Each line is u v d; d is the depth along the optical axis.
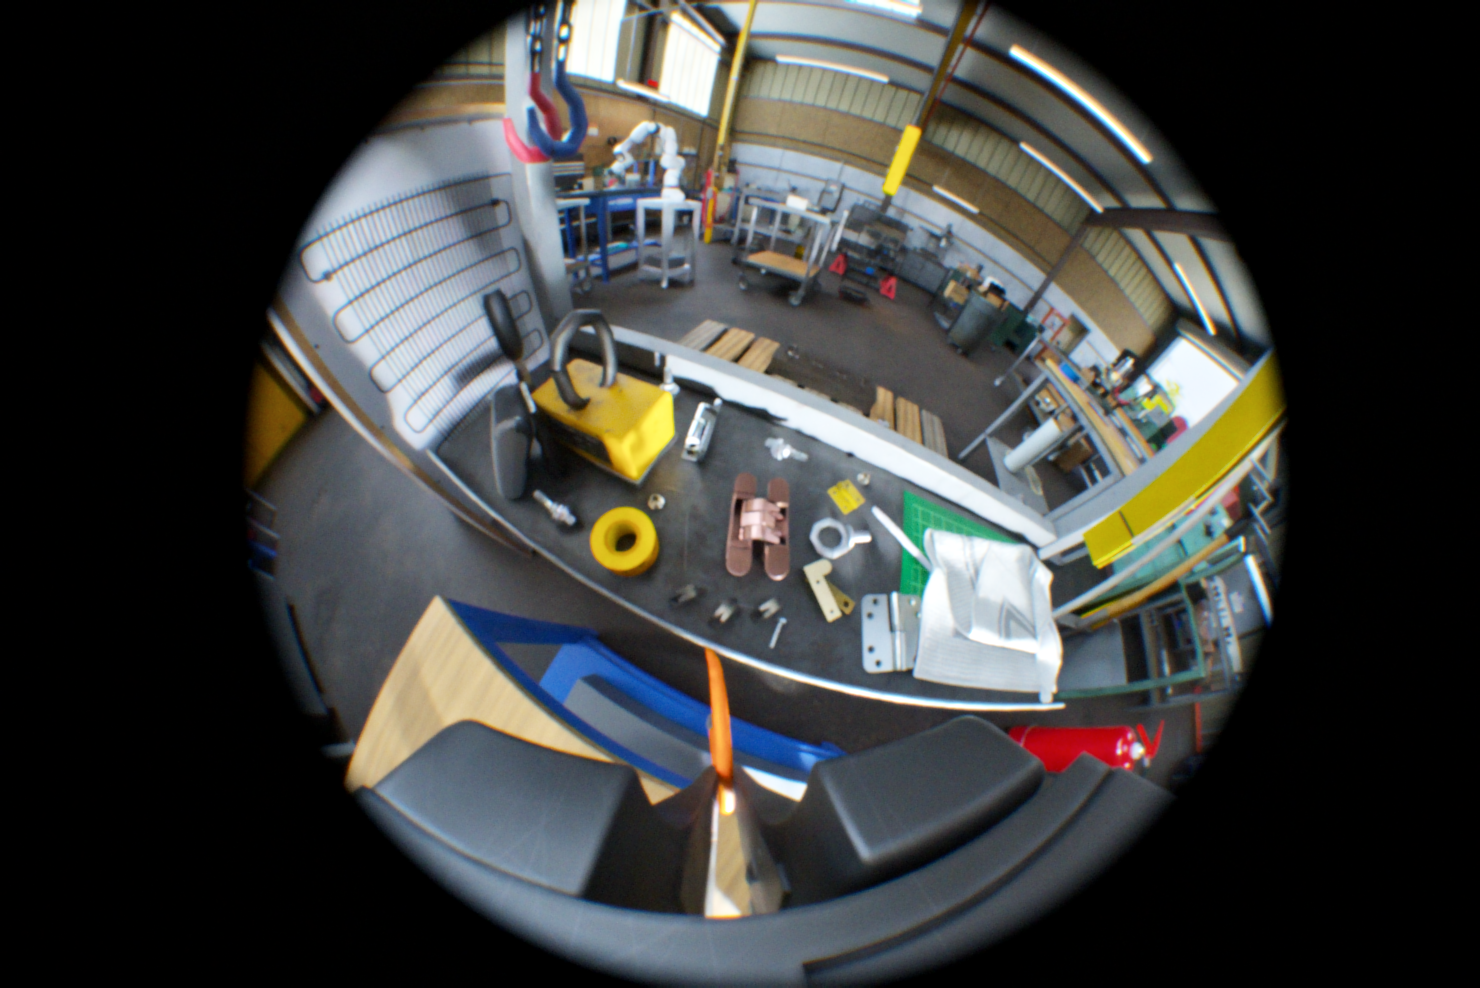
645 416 0.261
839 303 2.672
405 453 0.268
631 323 1.589
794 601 0.272
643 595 0.241
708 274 2.418
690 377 0.401
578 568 0.237
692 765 0.365
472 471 0.251
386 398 0.205
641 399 0.271
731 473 0.346
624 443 0.240
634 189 1.480
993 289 2.271
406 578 0.478
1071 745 0.335
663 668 0.652
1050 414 1.909
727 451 0.364
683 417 0.381
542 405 0.241
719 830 0.133
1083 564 1.319
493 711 0.139
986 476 1.518
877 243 3.155
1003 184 2.957
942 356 2.606
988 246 4.289
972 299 2.466
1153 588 0.299
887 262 3.347
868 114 2.966
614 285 1.940
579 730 0.174
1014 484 1.122
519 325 0.475
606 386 0.271
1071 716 0.639
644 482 0.311
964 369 2.611
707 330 1.434
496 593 0.608
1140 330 3.060
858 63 1.816
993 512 0.388
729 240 3.801
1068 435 1.040
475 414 0.434
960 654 0.259
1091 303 3.663
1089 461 1.848
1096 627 0.613
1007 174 2.783
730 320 1.841
